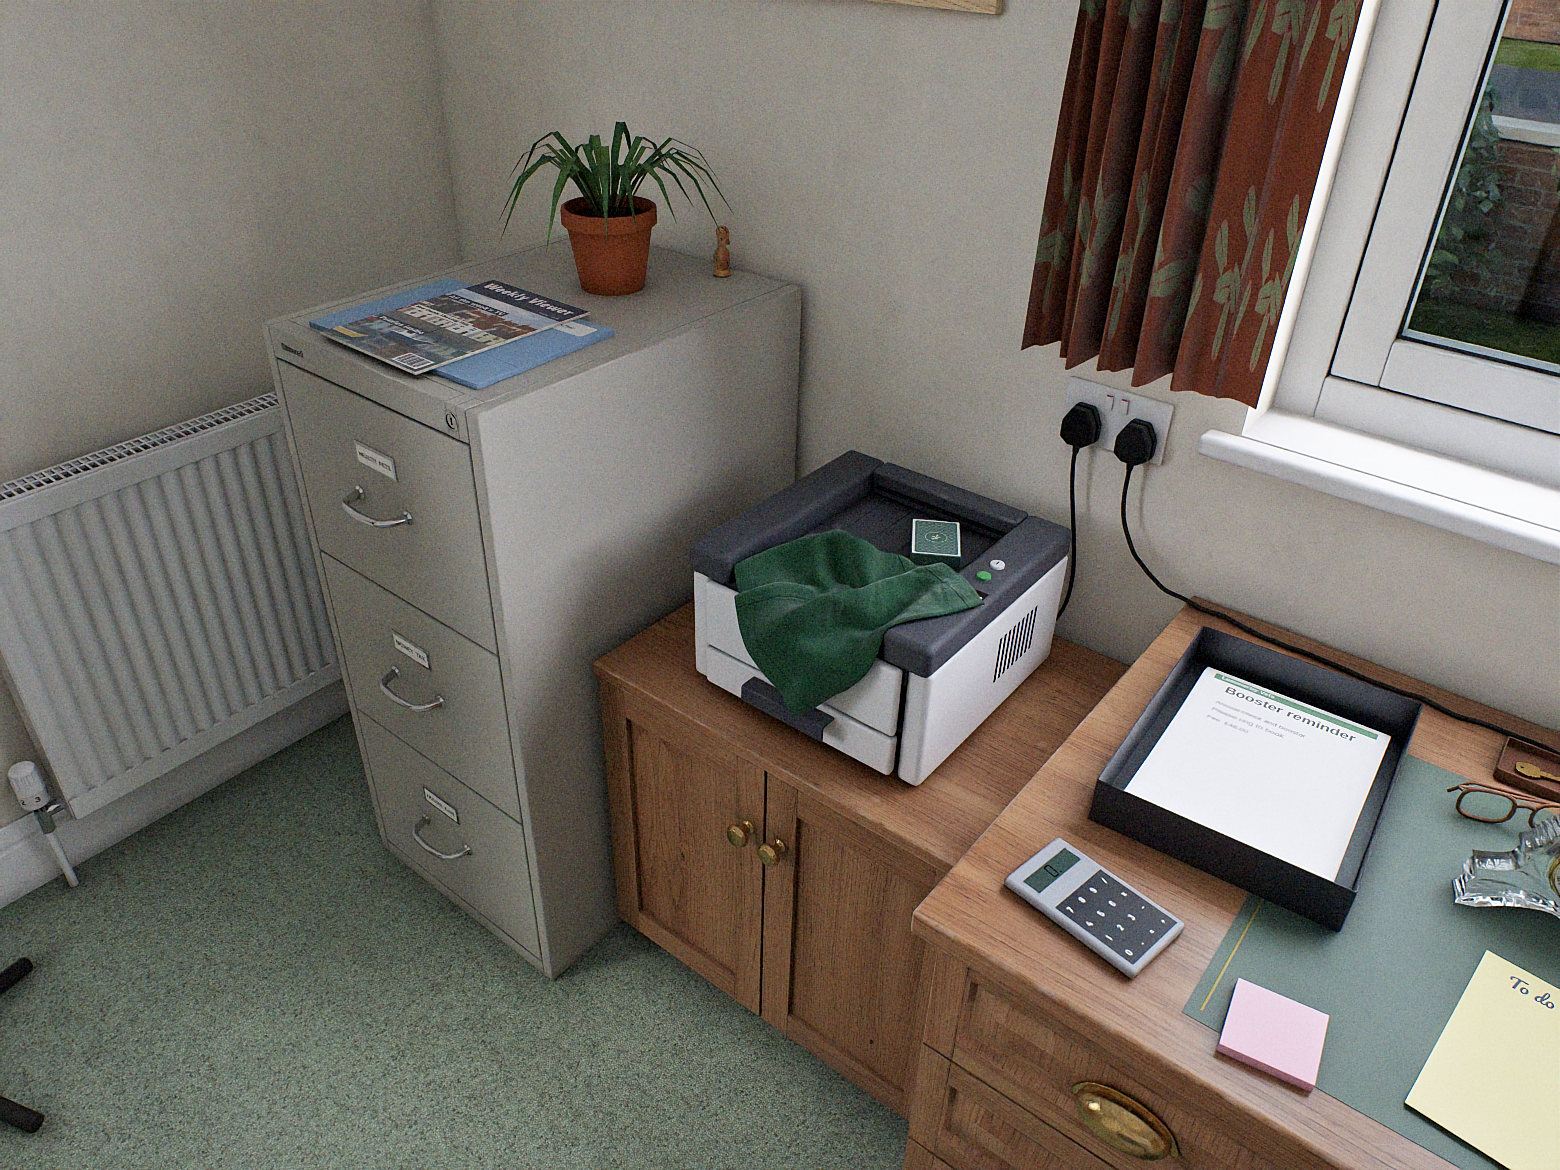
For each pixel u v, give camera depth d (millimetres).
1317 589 1415
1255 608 1480
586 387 1419
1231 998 964
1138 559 1519
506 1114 1648
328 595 1769
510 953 1892
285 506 2028
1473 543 1274
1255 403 1277
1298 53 1107
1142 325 1292
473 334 1477
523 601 1468
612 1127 1635
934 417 1681
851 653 1324
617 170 1520
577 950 1871
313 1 1831
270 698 2146
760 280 1726
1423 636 1354
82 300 1717
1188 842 1082
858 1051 1605
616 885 1842
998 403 1600
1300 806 1155
